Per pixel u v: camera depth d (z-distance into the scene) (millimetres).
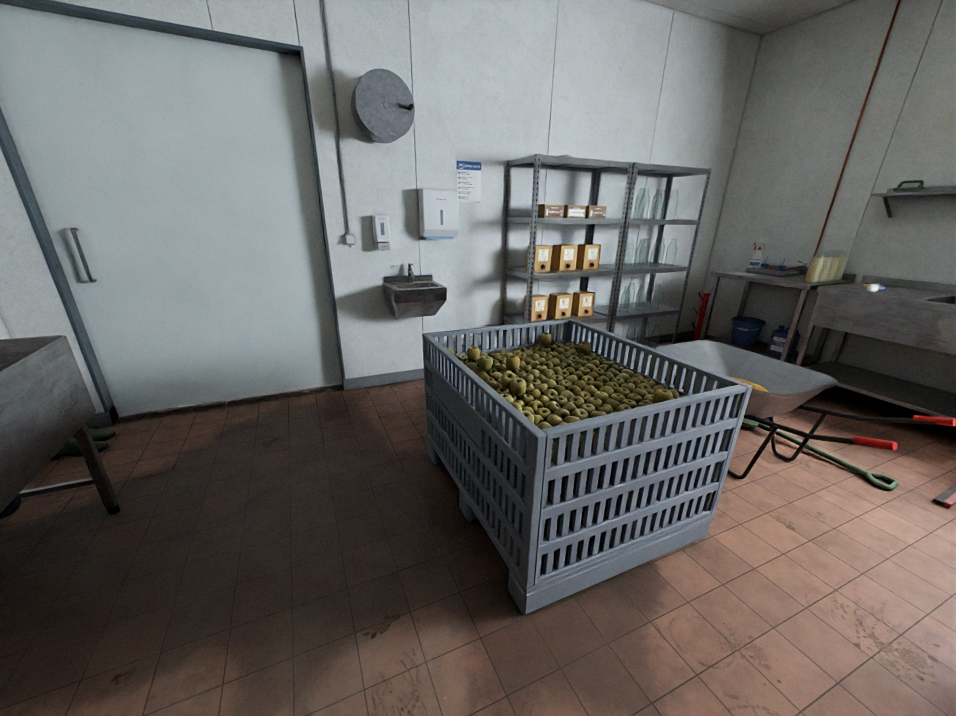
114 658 1348
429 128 2947
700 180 4183
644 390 1901
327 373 3371
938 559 1807
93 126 2327
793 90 3701
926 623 1521
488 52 2938
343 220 2920
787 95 3748
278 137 2690
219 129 2554
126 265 2596
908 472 2421
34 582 1614
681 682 1305
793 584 1663
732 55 3817
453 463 2069
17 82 2162
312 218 2933
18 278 2335
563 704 1239
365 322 3243
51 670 1314
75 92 2256
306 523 1928
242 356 3058
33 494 1817
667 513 1678
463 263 3416
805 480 2323
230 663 1335
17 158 2224
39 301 2404
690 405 1486
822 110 3531
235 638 1412
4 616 1482
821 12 3452
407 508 2036
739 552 1813
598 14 3172
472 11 2808
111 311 2645
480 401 1621
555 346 2459
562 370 2072
